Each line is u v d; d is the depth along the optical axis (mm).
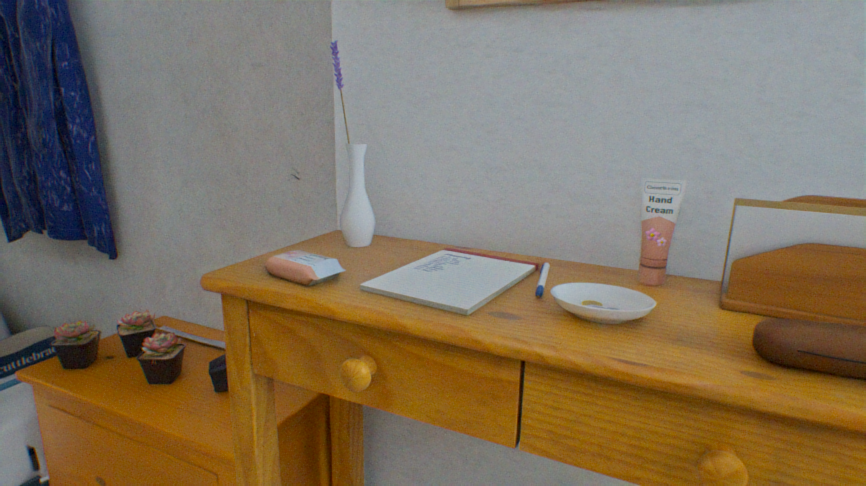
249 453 771
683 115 719
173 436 962
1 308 1906
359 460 1034
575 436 544
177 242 1424
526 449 572
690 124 718
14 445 1260
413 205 928
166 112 1337
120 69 1376
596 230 802
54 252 1685
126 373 1165
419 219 929
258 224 1284
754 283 597
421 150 899
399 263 774
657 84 724
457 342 554
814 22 638
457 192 887
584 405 533
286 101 1170
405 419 1038
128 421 1014
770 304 594
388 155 929
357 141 950
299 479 1088
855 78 633
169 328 1377
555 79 780
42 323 1808
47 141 1321
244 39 1183
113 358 1232
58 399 1153
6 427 1255
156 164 1394
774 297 591
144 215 1459
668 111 726
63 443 1177
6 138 1428
